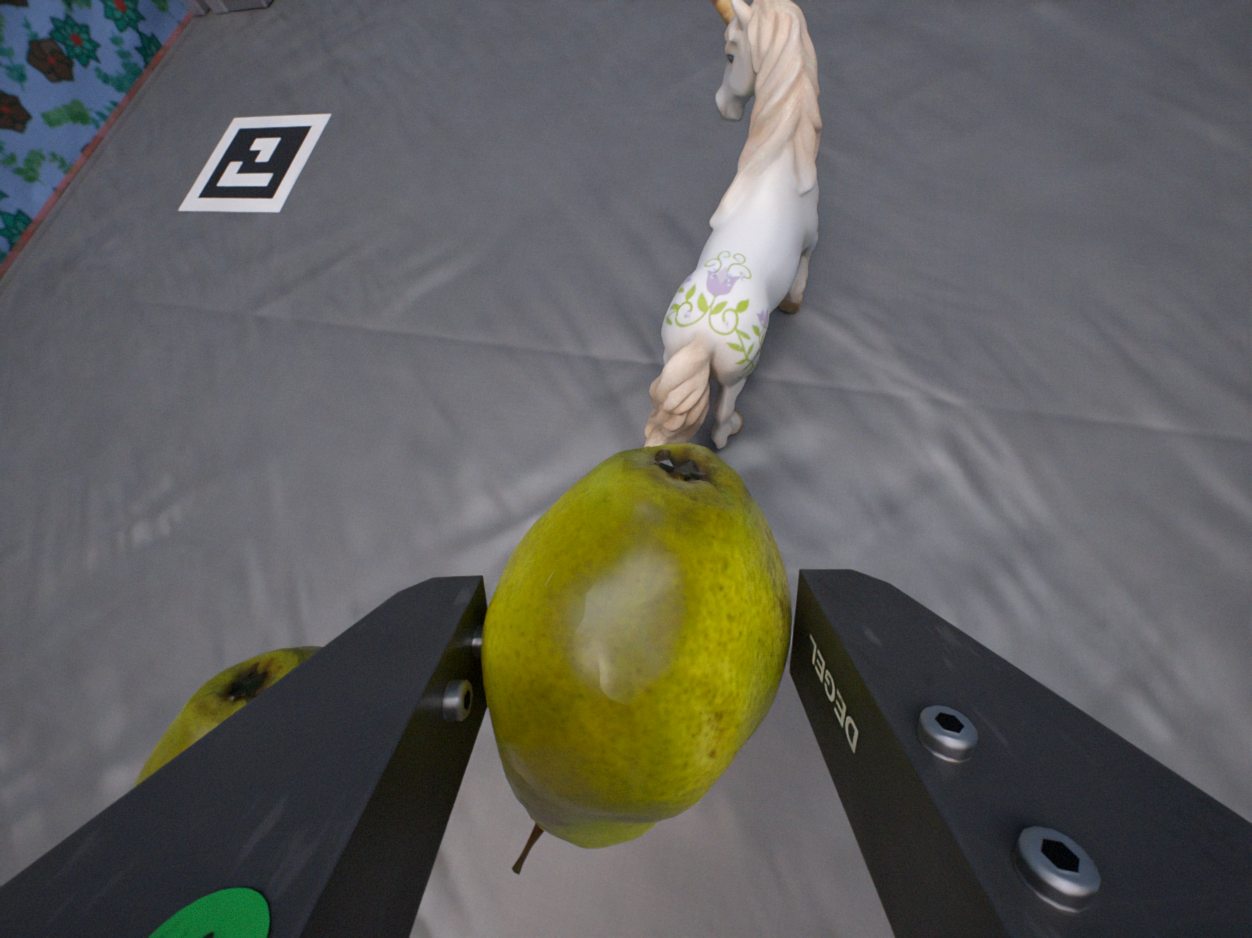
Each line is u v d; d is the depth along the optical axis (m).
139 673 0.211
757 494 0.191
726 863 0.154
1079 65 0.233
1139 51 0.230
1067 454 0.176
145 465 0.249
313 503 0.224
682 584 0.074
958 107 0.237
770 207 0.146
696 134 0.260
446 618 0.086
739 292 0.137
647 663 0.072
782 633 0.090
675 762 0.074
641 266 0.237
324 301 0.266
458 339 0.241
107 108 0.364
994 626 0.163
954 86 0.241
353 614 0.203
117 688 0.210
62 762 0.203
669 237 0.240
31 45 0.321
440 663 0.077
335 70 0.339
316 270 0.275
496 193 0.271
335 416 0.239
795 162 0.143
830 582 0.092
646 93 0.277
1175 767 0.143
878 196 0.227
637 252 0.240
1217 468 0.167
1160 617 0.155
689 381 0.135
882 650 0.075
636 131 0.268
